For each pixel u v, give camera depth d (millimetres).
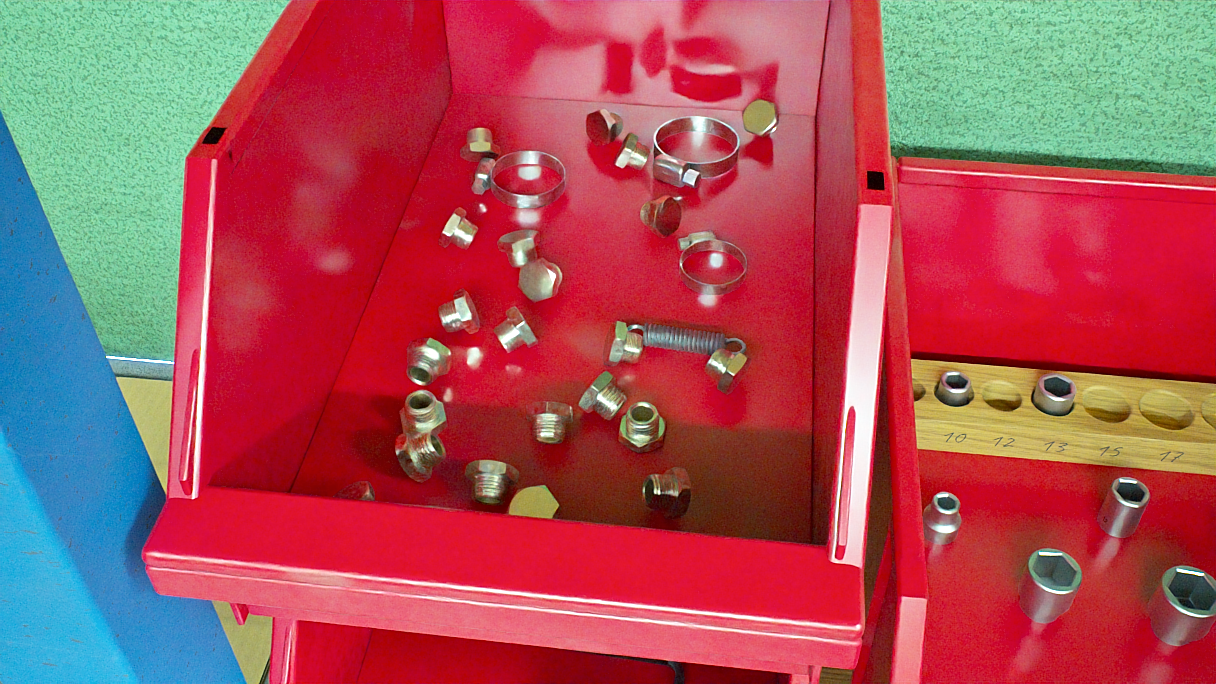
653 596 336
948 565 595
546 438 459
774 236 549
